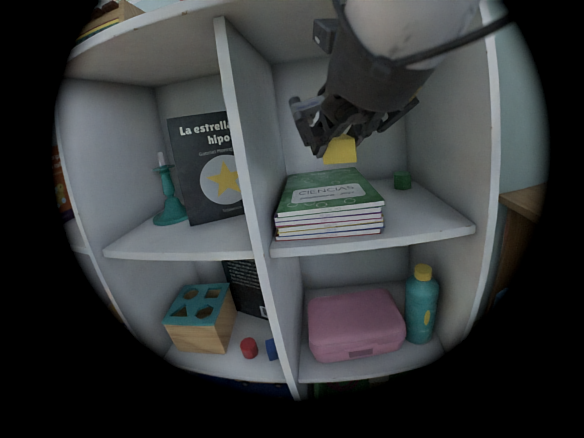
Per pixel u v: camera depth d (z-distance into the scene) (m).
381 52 0.121
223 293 0.514
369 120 0.214
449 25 0.099
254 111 0.342
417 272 0.397
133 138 0.478
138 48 0.295
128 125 0.466
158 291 0.475
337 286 0.630
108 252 0.348
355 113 0.187
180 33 0.279
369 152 0.559
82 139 0.346
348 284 0.627
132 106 0.482
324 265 0.621
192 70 0.475
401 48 0.114
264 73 0.451
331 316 0.450
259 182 0.323
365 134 0.249
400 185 0.471
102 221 0.367
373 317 0.430
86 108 0.358
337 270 0.621
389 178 0.560
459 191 0.337
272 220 0.372
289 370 0.339
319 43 0.217
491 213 0.268
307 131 0.206
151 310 0.436
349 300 0.488
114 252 0.347
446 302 0.386
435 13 0.094
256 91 0.369
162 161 0.468
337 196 0.360
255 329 0.511
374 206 0.322
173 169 0.603
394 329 0.392
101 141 0.390
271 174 0.405
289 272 0.456
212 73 0.534
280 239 0.341
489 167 0.262
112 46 0.263
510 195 0.533
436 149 0.400
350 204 0.323
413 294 0.391
